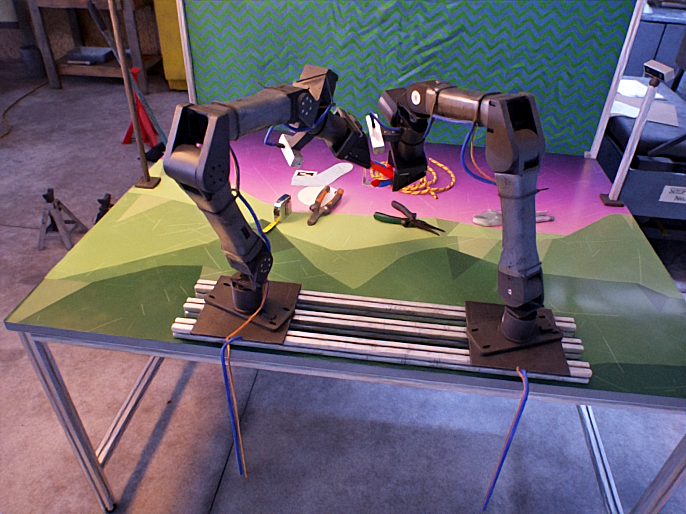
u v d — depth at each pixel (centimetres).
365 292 118.3
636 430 183.8
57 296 112.9
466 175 169.5
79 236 271.4
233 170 166.1
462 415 187.1
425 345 100.9
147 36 485.5
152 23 478.0
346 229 139.8
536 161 89.1
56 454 167.3
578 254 134.2
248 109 83.4
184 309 108.0
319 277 122.2
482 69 173.7
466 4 162.8
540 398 101.5
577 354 102.8
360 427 181.4
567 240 139.5
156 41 479.3
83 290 114.9
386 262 128.1
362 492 161.5
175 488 159.9
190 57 182.3
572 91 174.2
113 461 166.4
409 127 108.0
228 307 105.4
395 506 158.1
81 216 287.6
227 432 177.5
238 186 88.5
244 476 164.3
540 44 167.0
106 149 360.7
